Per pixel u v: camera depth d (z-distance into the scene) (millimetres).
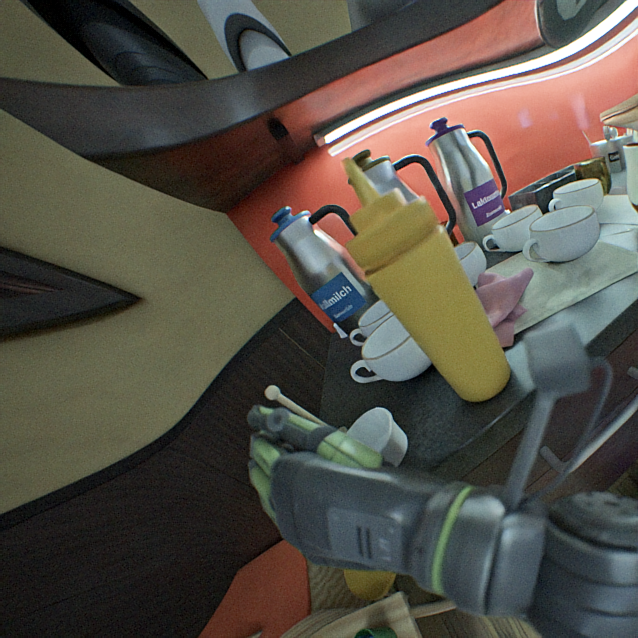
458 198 406
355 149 392
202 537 622
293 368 564
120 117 180
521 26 293
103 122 179
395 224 104
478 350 166
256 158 253
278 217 295
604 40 455
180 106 184
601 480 565
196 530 597
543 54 371
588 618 57
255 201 346
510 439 217
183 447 467
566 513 89
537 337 96
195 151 198
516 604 79
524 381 201
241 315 444
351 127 340
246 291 429
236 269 395
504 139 513
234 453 566
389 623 389
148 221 289
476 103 432
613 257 267
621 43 478
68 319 303
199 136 192
